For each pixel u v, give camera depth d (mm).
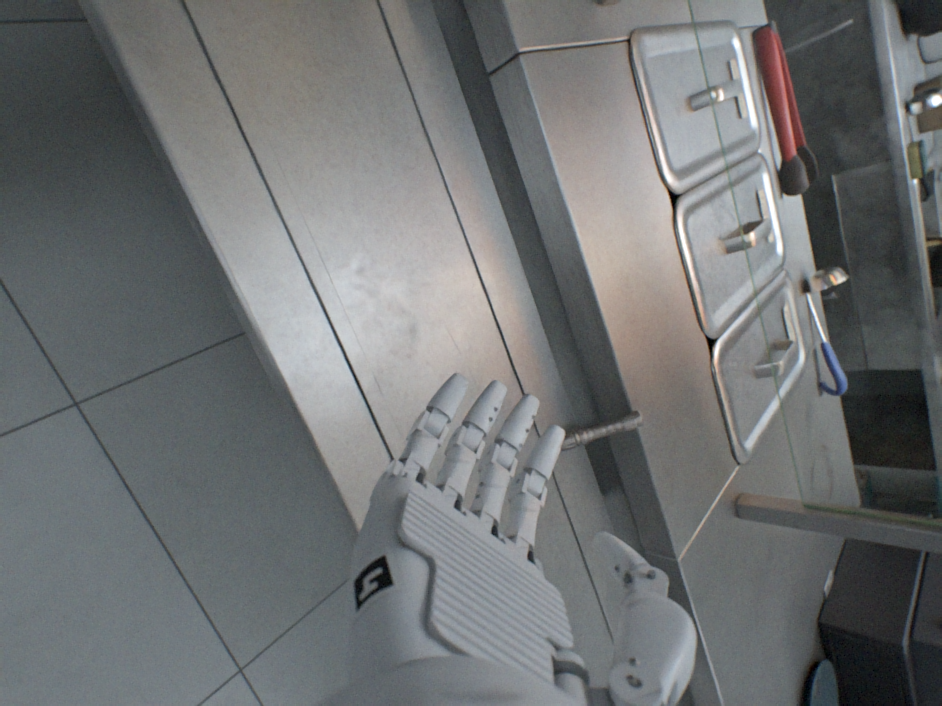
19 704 869
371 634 128
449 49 463
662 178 545
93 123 976
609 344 470
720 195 634
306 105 346
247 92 318
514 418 259
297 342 334
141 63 284
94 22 280
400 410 383
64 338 931
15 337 888
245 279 315
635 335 496
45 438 908
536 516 236
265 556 1141
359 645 129
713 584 577
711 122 627
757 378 680
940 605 758
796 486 766
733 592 610
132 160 1014
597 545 220
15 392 885
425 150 410
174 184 303
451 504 209
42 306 914
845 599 811
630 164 505
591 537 526
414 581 140
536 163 440
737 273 656
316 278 342
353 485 355
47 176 927
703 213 600
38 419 904
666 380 530
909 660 732
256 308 318
